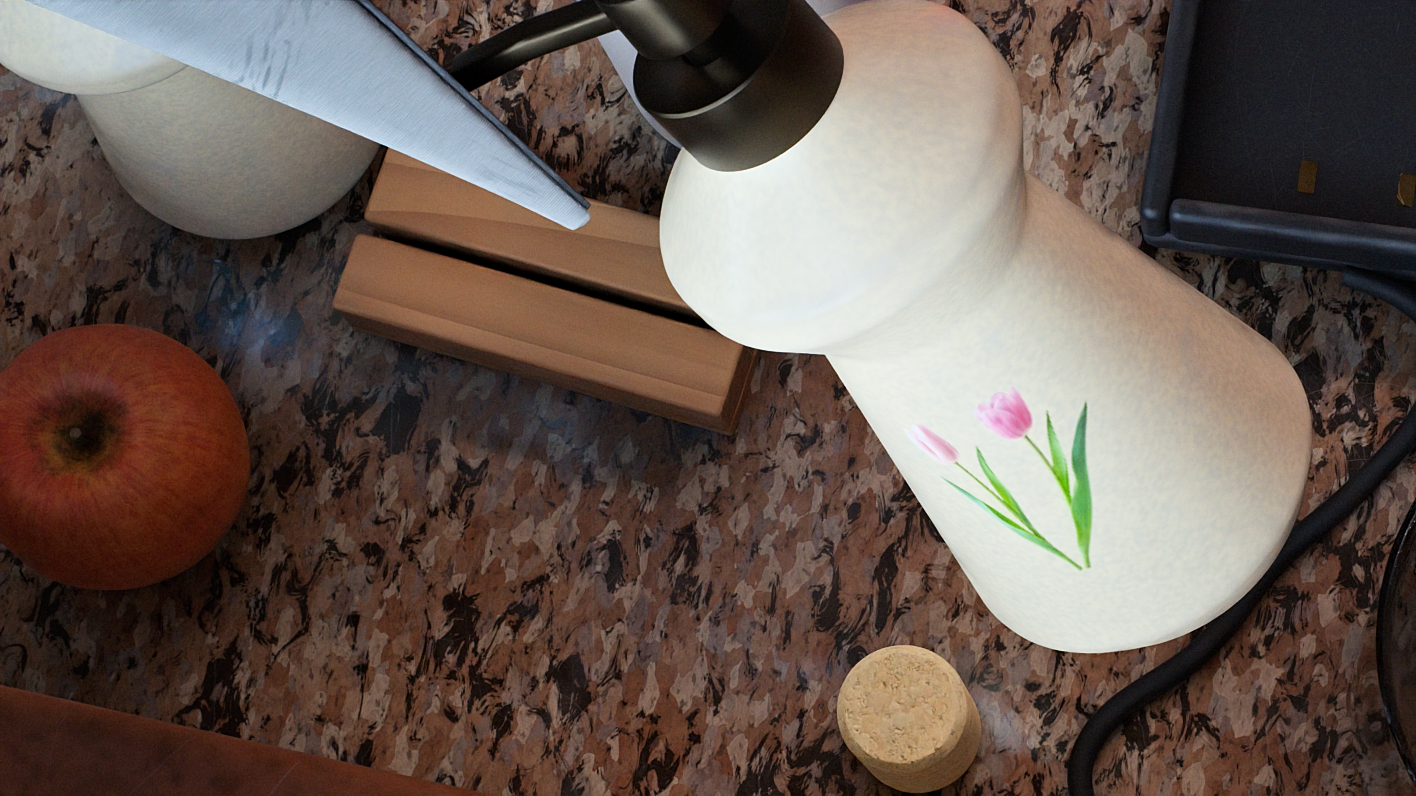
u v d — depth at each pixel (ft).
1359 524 2.560
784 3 1.694
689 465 2.603
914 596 2.569
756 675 2.562
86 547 2.456
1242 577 1.945
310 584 2.600
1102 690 2.543
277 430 2.630
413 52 1.676
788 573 2.579
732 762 2.548
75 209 2.682
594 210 2.579
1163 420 1.882
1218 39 2.614
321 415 2.631
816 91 1.705
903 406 1.842
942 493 1.902
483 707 2.570
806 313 1.723
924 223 1.707
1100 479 1.876
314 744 2.571
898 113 1.721
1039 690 2.546
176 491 2.458
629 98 2.675
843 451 2.598
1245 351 1.956
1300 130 2.593
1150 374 1.873
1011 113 1.748
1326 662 2.538
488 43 1.716
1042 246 1.819
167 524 2.467
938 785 2.502
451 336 2.564
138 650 2.597
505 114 2.678
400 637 2.586
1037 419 1.843
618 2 1.650
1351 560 2.554
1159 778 2.525
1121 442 1.870
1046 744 2.537
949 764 2.440
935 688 2.404
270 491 2.619
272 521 2.614
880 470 2.593
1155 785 2.524
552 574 2.590
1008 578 1.946
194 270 2.664
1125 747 2.532
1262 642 2.544
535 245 2.576
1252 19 2.616
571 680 2.570
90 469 2.455
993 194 1.729
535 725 2.564
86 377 2.461
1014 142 1.744
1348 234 2.511
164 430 2.451
